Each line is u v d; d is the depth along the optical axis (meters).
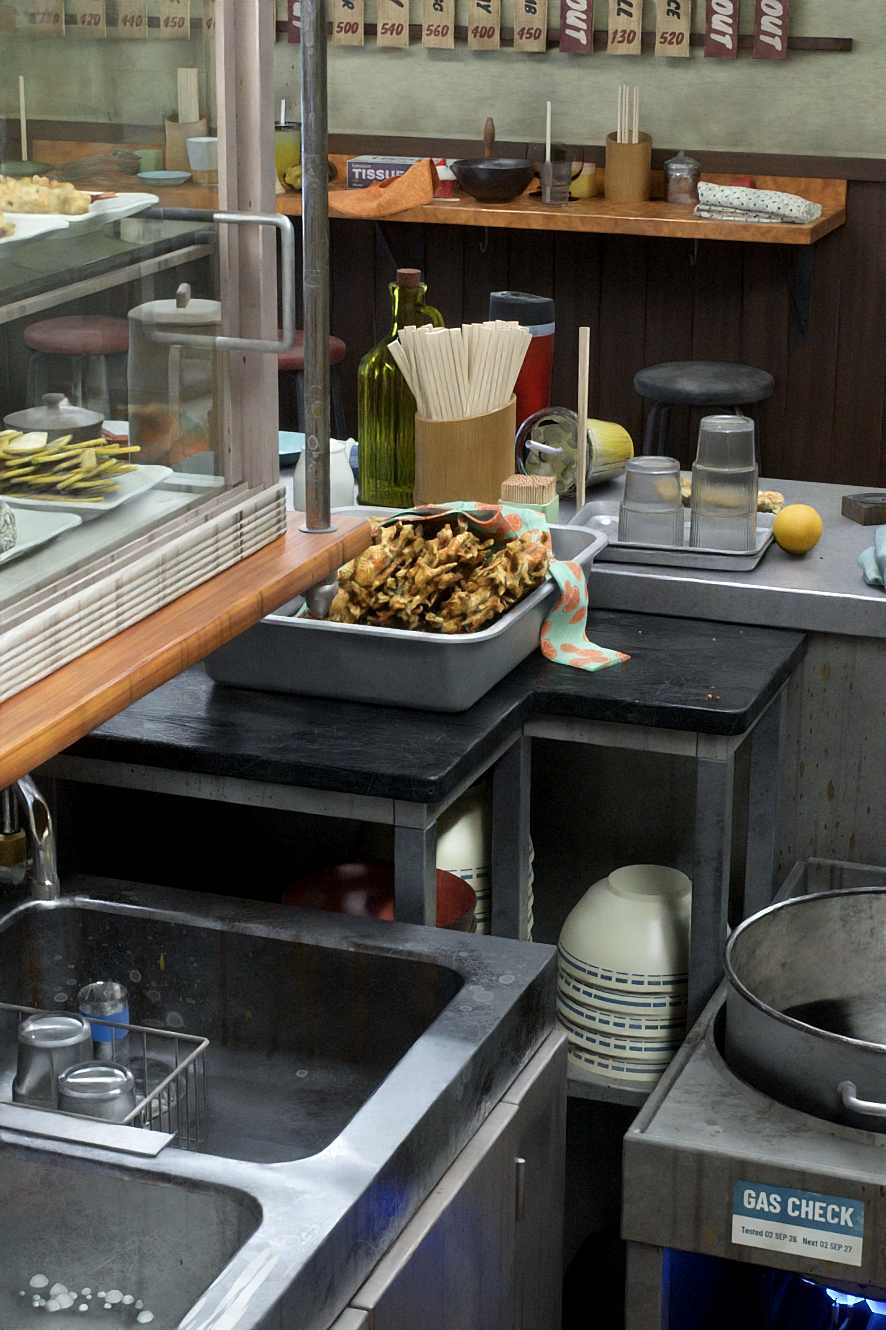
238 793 2.163
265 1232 1.633
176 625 1.718
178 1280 1.717
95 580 1.665
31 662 1.585
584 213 5.248
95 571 1.691
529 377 2.868
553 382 5.720
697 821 2.300
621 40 5.418
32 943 2.141
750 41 5.342
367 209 5.373
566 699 2.293
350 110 5.702
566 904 2.667
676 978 2.424
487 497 2.618
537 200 5.433
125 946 2.141
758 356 5.543
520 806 2.357
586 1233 2.772
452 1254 1.835
